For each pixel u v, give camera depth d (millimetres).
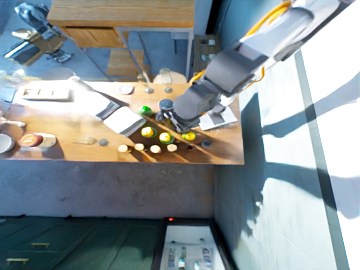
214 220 1332
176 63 1776
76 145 565
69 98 618
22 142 492
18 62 1409
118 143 567
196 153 556
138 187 1407
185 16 690
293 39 189
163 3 713
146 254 845
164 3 713
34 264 757
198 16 1302
